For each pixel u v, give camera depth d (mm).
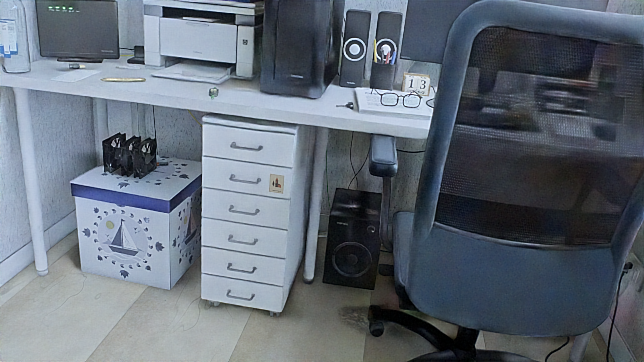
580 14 863
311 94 1642
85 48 1882
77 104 2169
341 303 1944
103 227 1887
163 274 1905
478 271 1131
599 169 1029
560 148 1005
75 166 2220
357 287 2027
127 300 1843
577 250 1122
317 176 1873
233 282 1761
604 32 864
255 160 1594
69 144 2154
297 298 1948
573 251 1123
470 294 1144
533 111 973
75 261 2038
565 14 864
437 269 1153
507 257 1124
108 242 1905
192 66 1905
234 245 1710
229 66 1966
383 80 1827
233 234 1696
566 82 938
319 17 1558
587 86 937
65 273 1957
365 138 2284
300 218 1906
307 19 1561
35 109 1913
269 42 1606
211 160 1616
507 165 1047
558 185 1057
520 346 1802
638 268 1708
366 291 2031
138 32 2230
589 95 945
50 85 1599
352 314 1888
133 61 1921
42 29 1823
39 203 1836
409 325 1630
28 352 1563
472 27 905
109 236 1895
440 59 1850
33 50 1854
